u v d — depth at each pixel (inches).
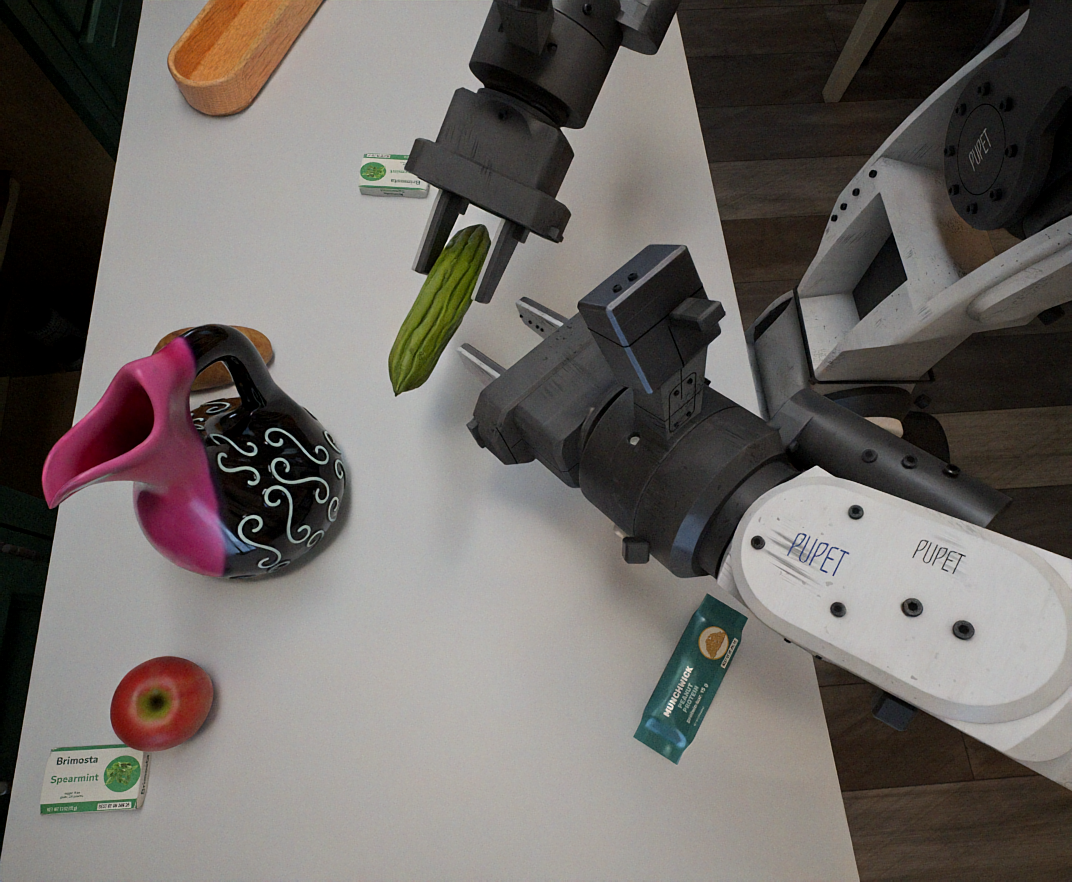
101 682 21.02
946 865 44.35
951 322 18.55
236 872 19.33
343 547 22.59
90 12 33.19
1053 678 7.57
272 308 25.70
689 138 28.87
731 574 10.65
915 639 8.34
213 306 25.69
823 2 71.79
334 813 19.88
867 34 59.47
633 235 27.11
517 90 16.24
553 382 14.18
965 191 17.35
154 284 25.98
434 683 21.16
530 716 20.88
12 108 33.77
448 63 30.14
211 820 19.77
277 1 30.68
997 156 15.80
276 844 19.59
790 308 26.65
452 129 16.98
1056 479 53.72
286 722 20.71
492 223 27.20
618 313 9.15
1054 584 7.88
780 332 27.64
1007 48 16.72
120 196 27.37
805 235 61.42
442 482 23.43
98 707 20.77
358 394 24.52
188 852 19.48
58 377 39.18
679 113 29.34
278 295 25.90
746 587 9.64
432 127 28.86
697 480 11.09
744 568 9.70
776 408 28.16
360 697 20.99
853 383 24.95
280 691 21.01
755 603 9.53
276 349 25.10
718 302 9.06
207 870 19.34
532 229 17.24
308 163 28.10
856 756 46.52
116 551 22.43
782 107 66.65
